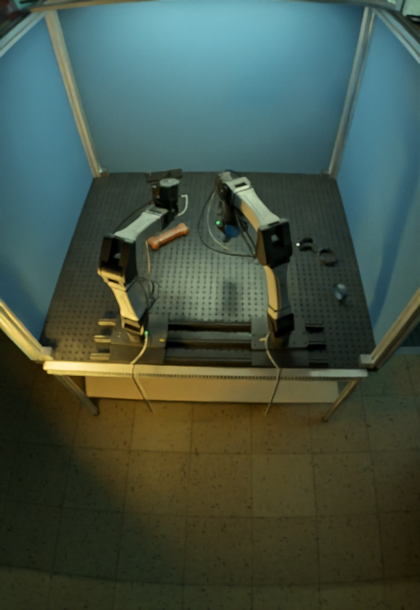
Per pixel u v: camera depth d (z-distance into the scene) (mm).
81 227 1715
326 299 1461
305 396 1756
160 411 1964
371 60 1296
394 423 1884
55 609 1440
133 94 1566
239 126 1688
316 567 1528
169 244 1639
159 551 1589
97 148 1808
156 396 1776
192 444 1865
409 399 1953
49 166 1421
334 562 1535
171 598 1475
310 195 1800
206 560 1565
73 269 1576
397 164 1146
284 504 1692
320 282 1507
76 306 1478
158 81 1514
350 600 1438
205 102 1593
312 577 1505
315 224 1689
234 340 1353
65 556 1571
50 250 1471
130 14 1276
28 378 2078
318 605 1437
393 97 1137
